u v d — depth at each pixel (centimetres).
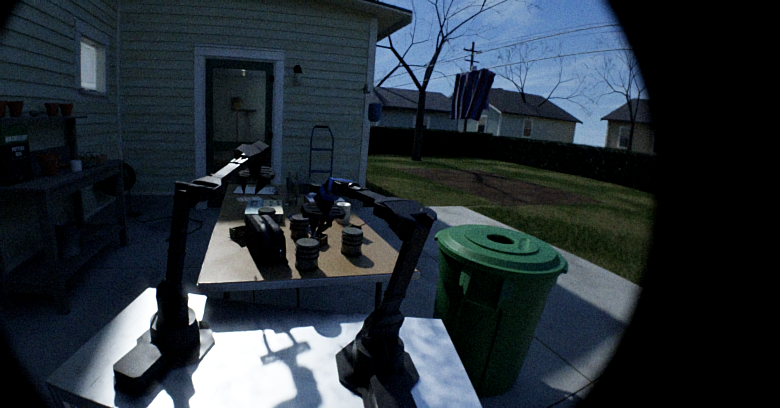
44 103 209.6
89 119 296.6
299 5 388.0
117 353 72.8
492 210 470.6
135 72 364.7
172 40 365.5
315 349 81.2
